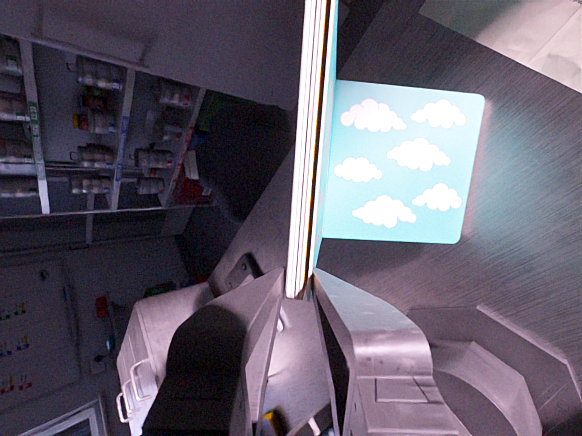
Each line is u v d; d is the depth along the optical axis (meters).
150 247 3.086
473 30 0.293
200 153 1.091
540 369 0.274
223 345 0.067
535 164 0.268
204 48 1.146
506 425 0.239
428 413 0.058
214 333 0.069
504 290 0.297
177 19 1.017
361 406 0.060
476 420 0.256
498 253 0.297
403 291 0.382
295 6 1.190
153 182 2.007
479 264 0.311
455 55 0.308
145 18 0.968
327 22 0.132
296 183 0.125
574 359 0.261
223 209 1.192
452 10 0.305
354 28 1.376
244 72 1.326
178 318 0.717
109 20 0.924
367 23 1.322
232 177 1.149
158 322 0.686
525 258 0.281
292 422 0.605
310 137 0.121
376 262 0.409
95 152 1.575
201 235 2.979
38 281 2.345
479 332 0.310
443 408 0.059
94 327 2.356
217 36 1.133
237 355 0.066
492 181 0.295
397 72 0.358
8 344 2.013
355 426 0.066
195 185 2.111
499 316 0.302
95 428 2.100
